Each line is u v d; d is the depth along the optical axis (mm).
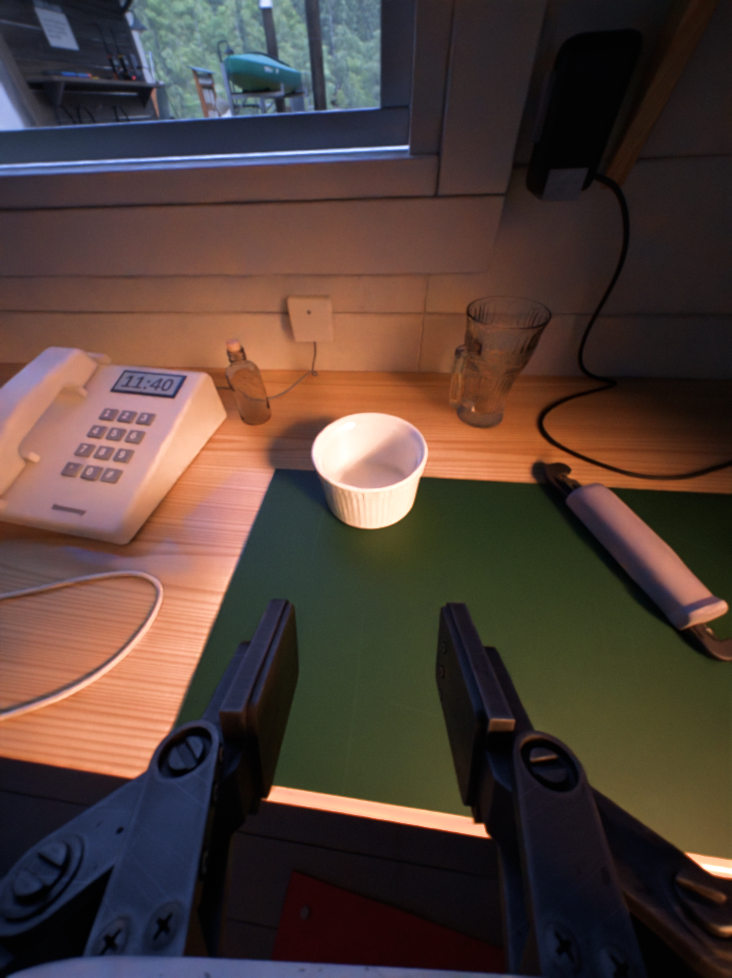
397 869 771
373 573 283
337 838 807
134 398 369
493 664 90
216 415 408
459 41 269
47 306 491
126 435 345
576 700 218
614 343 438
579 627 247
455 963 677
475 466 364
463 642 86
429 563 287
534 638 244
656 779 191
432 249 375
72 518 305
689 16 238
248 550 303
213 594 279
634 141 298
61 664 247
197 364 535
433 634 248
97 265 429
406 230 365
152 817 54
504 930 59
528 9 255
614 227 352
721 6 252
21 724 224
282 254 395
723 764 195
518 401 438
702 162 311
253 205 364
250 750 74
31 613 274
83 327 509
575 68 256
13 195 383
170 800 56
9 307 499
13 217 399
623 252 349
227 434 418
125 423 353
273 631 91
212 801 57
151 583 288
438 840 798
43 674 243
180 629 261
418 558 290
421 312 438
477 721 69
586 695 219
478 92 288
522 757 64
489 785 67
